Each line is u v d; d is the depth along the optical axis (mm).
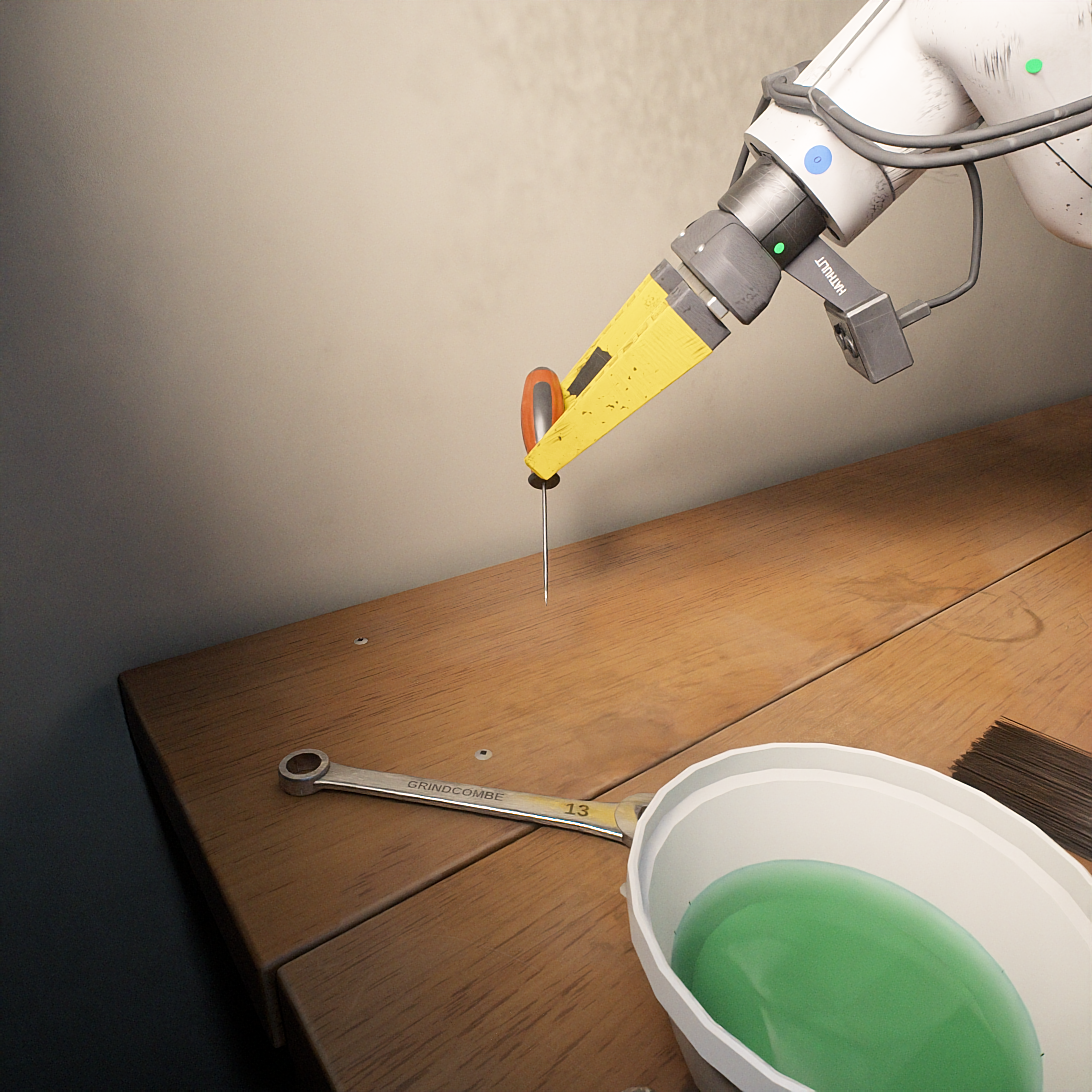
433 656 436
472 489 543
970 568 559
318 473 469
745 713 391
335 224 429
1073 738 373
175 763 348
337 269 438
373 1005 241
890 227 747
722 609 494
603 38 494
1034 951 223
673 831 247
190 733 368
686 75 542
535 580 531
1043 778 324
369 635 457
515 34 457
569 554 573
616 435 611
